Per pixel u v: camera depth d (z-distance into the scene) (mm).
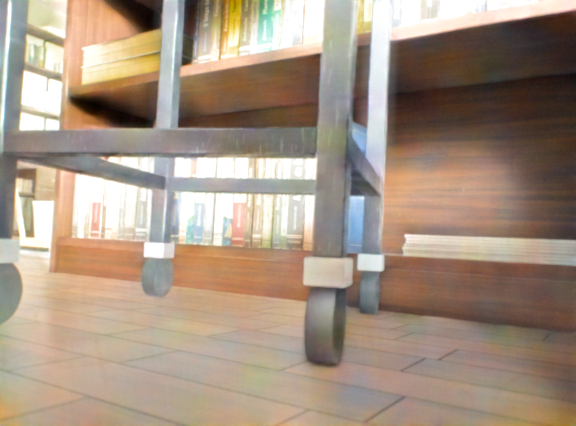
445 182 1095
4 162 550
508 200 1028
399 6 900
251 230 1034
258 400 340
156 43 1187
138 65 1212
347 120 452
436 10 862
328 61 458
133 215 1214
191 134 490
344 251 455
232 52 1085
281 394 356
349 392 369
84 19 1359
